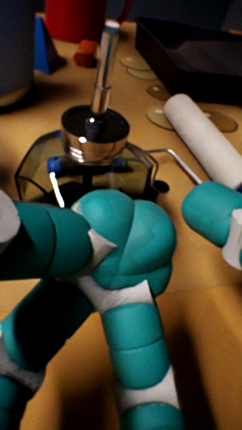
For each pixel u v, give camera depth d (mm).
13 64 222
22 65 230
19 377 74
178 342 135
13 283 155
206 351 135
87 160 136
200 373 128
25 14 203
